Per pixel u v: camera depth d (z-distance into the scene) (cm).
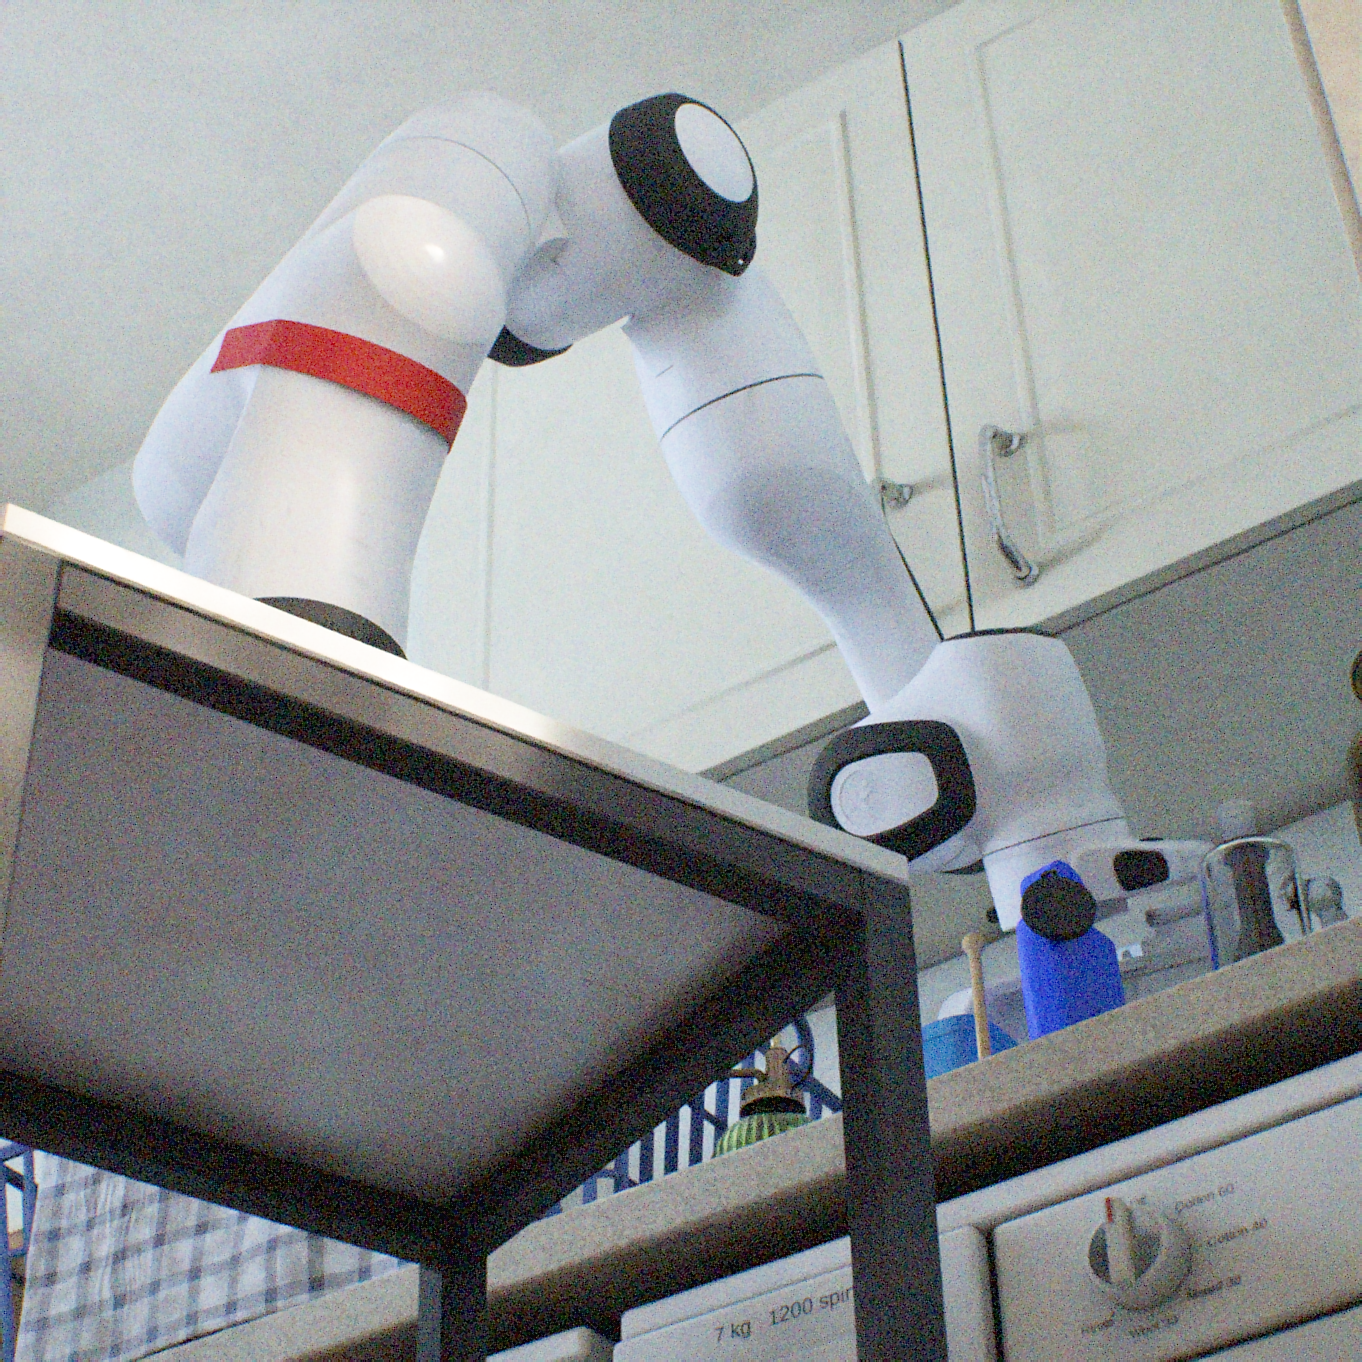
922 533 208.5
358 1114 137.7
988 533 204.4
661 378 176.9
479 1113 137.8
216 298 327.3
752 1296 143.1
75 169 311.5
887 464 214.8
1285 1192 127.7
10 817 98.1
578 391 242.5
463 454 248.0
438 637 236.1
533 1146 139.1
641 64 302.6
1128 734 206.5
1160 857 163.5
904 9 297.5
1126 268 210.3
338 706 110.4
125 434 344.0
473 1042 132.8
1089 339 208.6
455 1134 139.3
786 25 298.9
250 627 109.9
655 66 302.9
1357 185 94.2
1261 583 194.0
